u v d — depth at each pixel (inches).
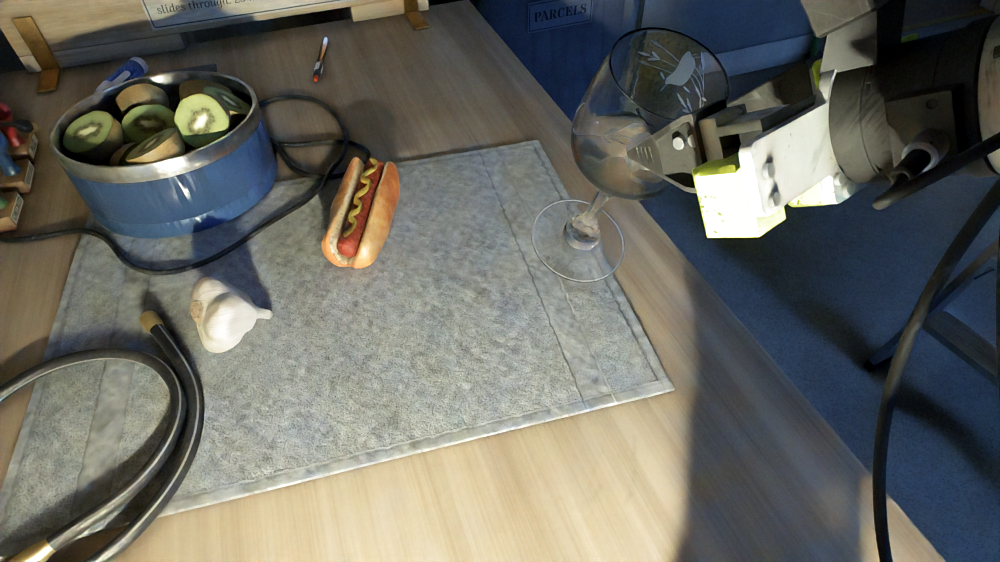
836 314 69.27
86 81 36.20
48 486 18.72
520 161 29.94
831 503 18.16
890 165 9.50
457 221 26.92
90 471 19.03
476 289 24.05
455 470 19.01
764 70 107.94
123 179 23.99
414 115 33.26
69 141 26.03
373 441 19.57
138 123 27.17
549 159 30.29
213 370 21.58
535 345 22.11
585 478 18.78
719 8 96.65
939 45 8.77
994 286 71.89
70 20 35.81
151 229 25.76
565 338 22.31
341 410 20.38
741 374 21.34
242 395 20.84
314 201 28.01
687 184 10.76
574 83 75.42
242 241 25.92
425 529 17.77
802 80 12.18
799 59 109.79
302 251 25.72
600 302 23.49
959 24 118.71
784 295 71.35
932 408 60.81
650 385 20.86
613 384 20.91
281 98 34.35
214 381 21.26
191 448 19.05
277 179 29.45
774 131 8.90
